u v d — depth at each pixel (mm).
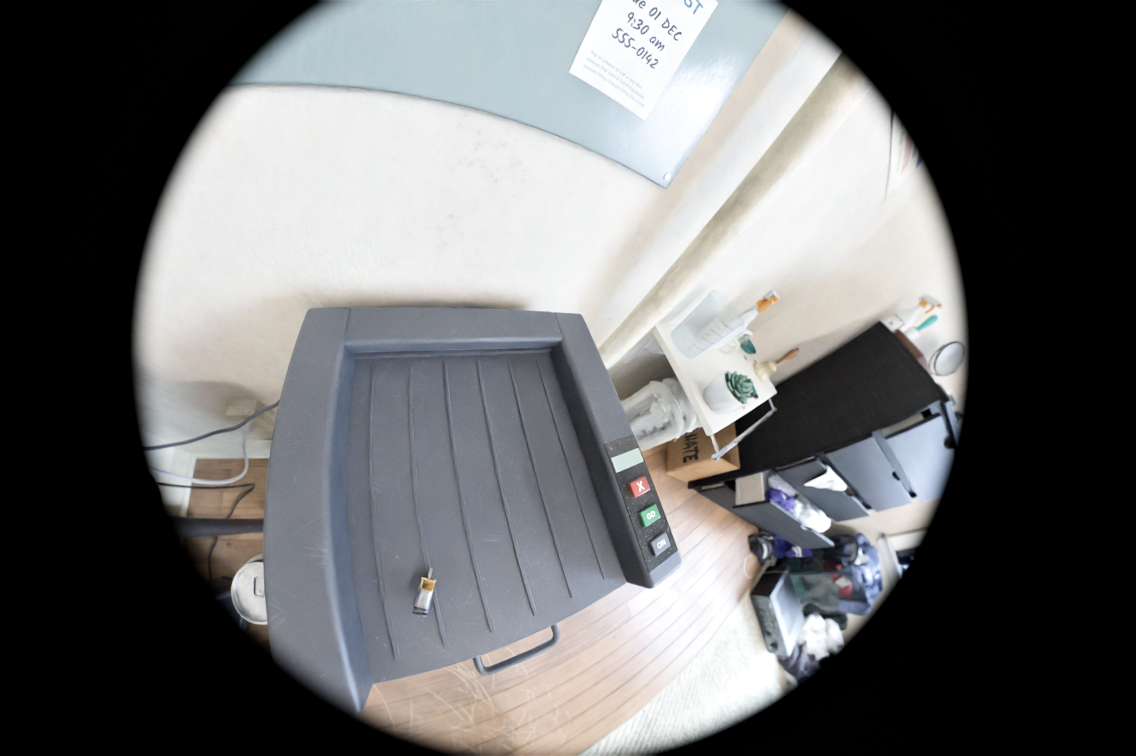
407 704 309
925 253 374
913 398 369
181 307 146
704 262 278
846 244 495
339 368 180
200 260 129
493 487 211
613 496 218
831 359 753
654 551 183
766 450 860
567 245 305
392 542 150
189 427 321
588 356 305
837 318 710
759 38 101
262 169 113
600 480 237
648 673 543
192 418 302
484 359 291
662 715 425
